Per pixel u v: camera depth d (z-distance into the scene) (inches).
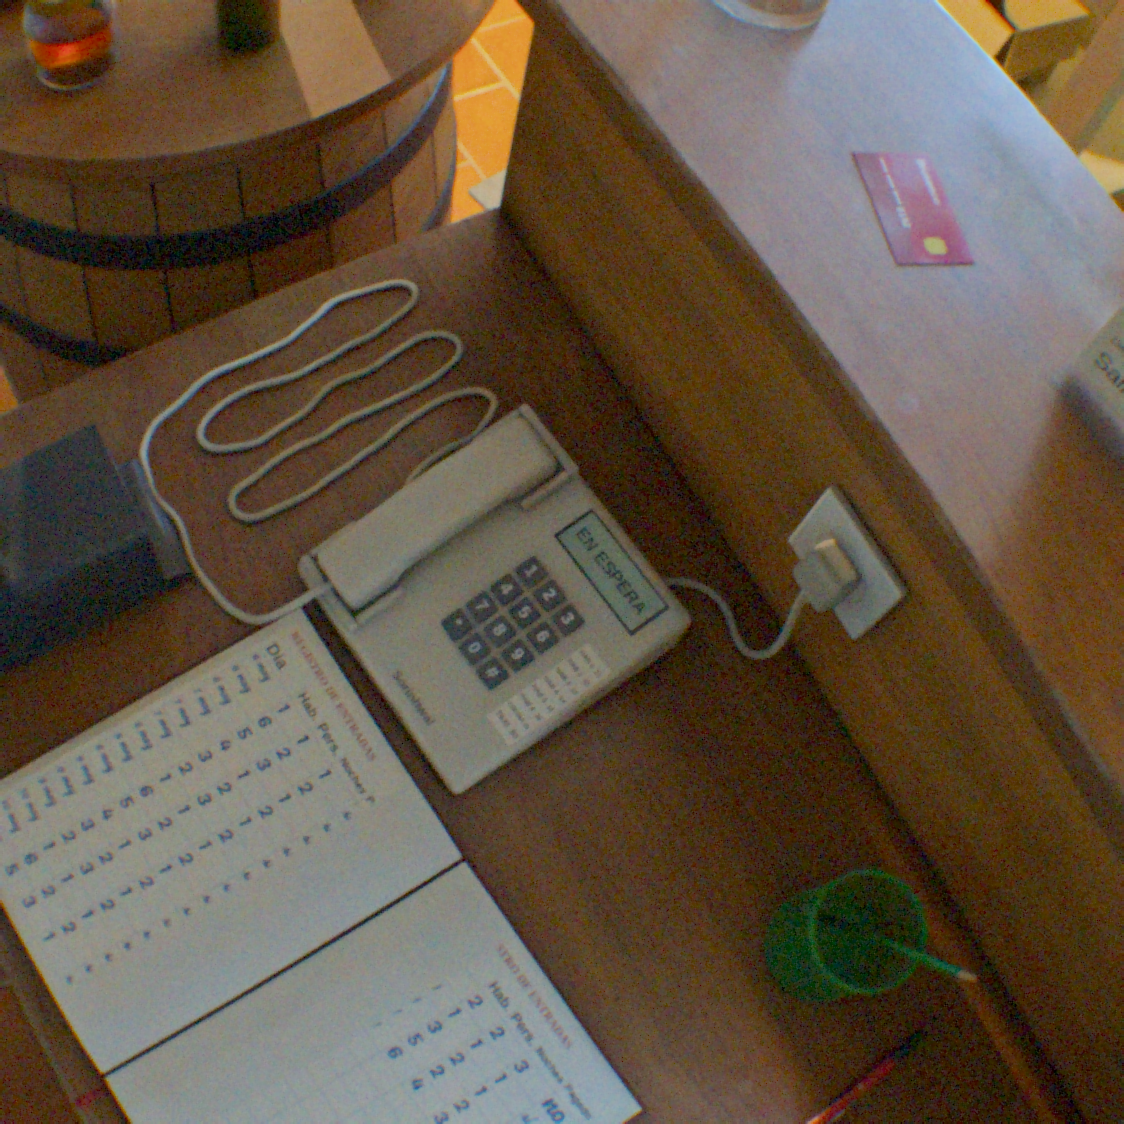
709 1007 31.82
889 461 25.45
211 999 29.54
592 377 39.02
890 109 29.29
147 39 34.22
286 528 35.45
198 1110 28.24
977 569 24.38
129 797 31.07
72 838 30.35
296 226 40.25
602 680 33.20
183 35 34.46
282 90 34.03
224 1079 28.69
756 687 35.73
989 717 28.78
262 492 35.77
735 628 36.11
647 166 28.70
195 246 38.98
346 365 37.86
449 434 37.45
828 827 34.35
